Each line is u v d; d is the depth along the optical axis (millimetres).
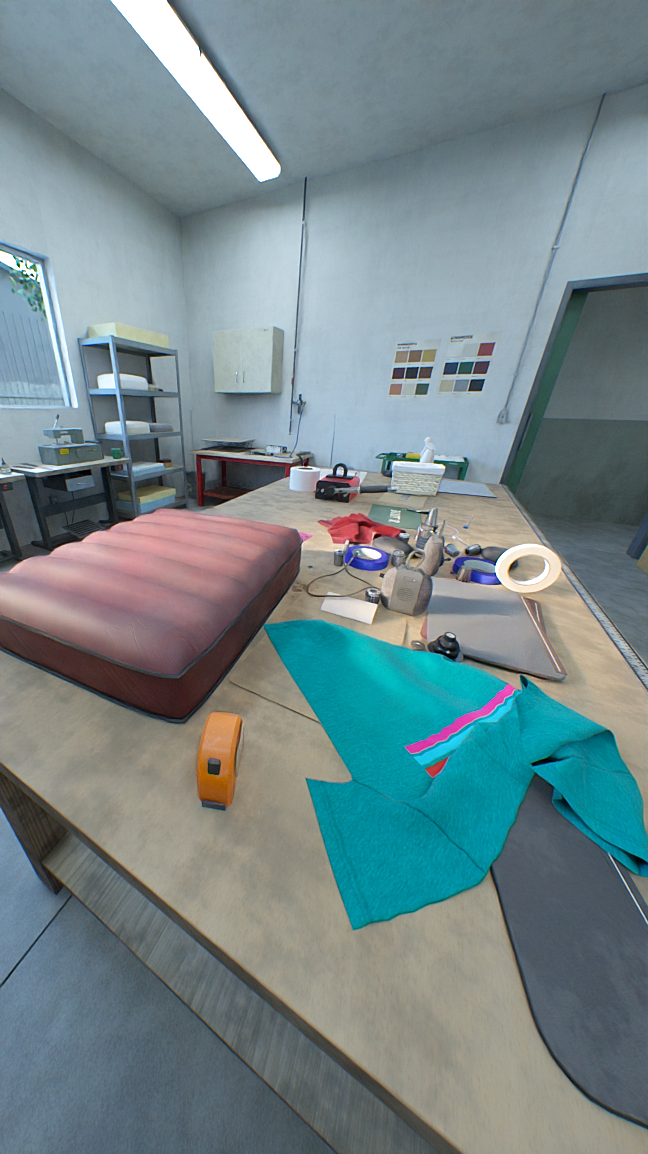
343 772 391
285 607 713
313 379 3912
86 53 2118
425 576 650
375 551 946
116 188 3215
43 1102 650
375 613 693
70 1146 612
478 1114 202
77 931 861
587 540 3605
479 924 277
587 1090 207
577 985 245
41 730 434
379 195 3062
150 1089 664
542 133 2514
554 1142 195
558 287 2760
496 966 256
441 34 1972
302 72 2211
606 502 4163
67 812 347
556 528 3963
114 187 3196
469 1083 211
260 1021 634
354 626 650
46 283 2950
